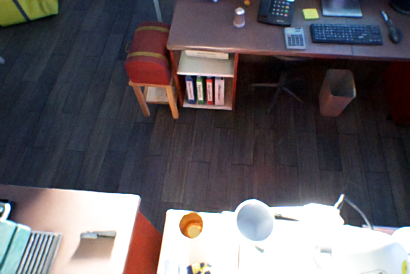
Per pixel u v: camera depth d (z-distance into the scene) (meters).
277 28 1.646
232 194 1.943
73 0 2.986
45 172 2.052
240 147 2.113
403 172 1.991
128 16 2.845
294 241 0.518
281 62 2.481
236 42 1.600
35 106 2.337
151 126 2.219
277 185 1.966
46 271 0.903
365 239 0.418
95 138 2.179
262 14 1.627
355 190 1.936
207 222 0.976
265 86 2.285
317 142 2.119
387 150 2.074
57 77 2.482
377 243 0.405
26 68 2.540
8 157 2.117
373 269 0.396
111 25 2.787
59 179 2.024
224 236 0.953
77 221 0.992
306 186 1.958
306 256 0.480
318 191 1.939
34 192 1.047
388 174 1.986
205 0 1.782
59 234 0.957
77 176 2.034
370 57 1.537
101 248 0.947
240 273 0.902
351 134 2.147
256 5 1.748
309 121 2.208
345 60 2.098
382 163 2.026
